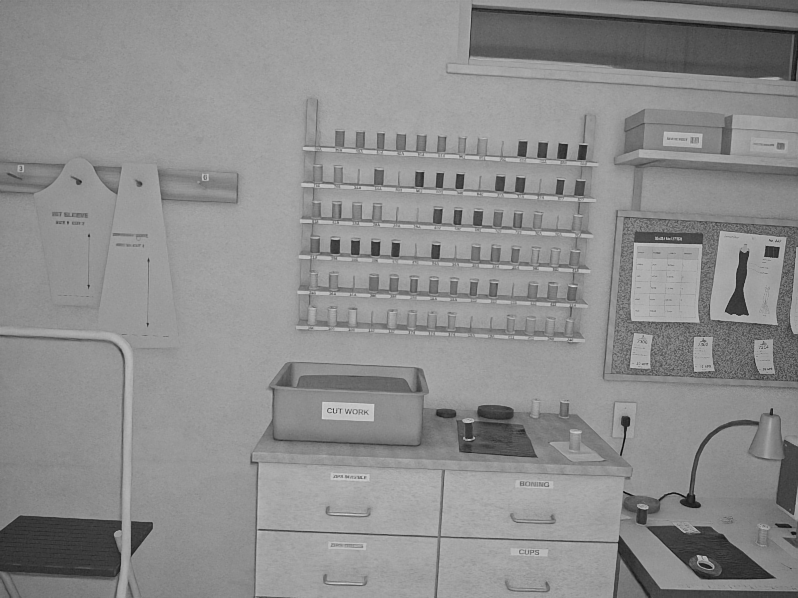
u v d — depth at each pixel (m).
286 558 1.588
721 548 1.679
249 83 1.940
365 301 2.013
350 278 2.005
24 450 2.034
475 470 1.562
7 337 1.998
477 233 2.000
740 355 2.045
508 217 1.997
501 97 1.961
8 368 2.008
